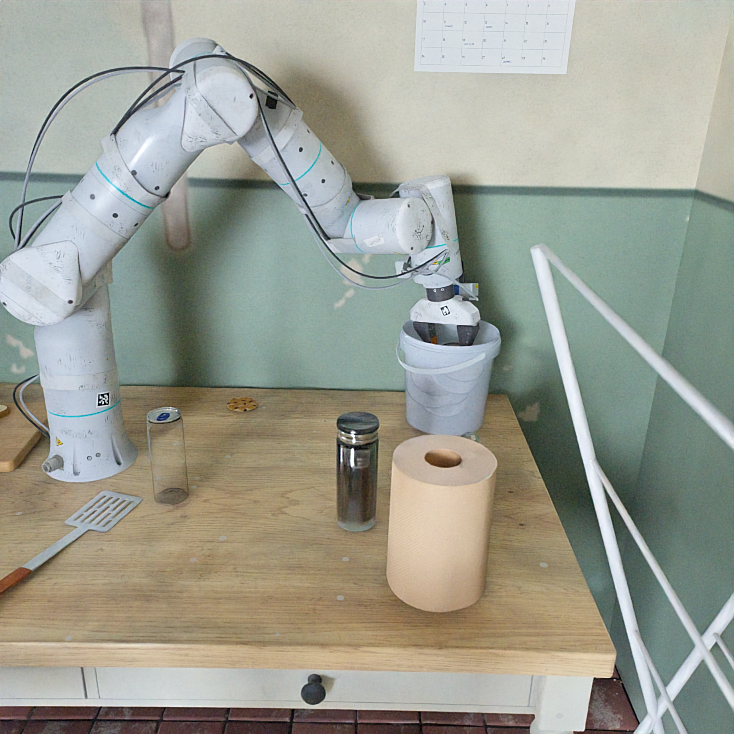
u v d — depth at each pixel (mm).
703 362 1429
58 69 1406
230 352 1632
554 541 1122
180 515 1164
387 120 1438
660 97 1420
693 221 1490
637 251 1538
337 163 1231
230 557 1066
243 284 1570
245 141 1127
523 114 1433
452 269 1340
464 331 1382
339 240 1305
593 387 1661
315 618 951
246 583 1013
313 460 1340
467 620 954
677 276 1558
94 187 1034
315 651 907
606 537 808
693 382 1470
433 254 1322
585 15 1366
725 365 1343
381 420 1503
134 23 1375
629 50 1388
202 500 1206
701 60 1395
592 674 919
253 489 1241
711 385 1394
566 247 1535
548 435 1710
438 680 975
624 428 1701
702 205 1452
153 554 1070
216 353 1633
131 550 1078
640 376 1650
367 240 1277
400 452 970
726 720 1324
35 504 1187
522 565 1065
